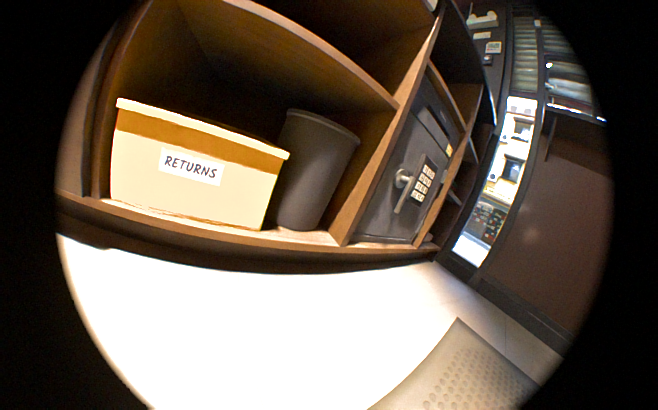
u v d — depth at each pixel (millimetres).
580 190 275
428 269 692
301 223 342
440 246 788
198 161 186
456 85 553
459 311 409
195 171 188
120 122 100
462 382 151
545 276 359
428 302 423
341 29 419
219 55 283
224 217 236
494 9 501
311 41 187
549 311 280
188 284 190
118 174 118
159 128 139
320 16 375
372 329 271
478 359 205
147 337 83
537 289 372
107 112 80
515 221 555
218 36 194
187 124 157
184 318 139
